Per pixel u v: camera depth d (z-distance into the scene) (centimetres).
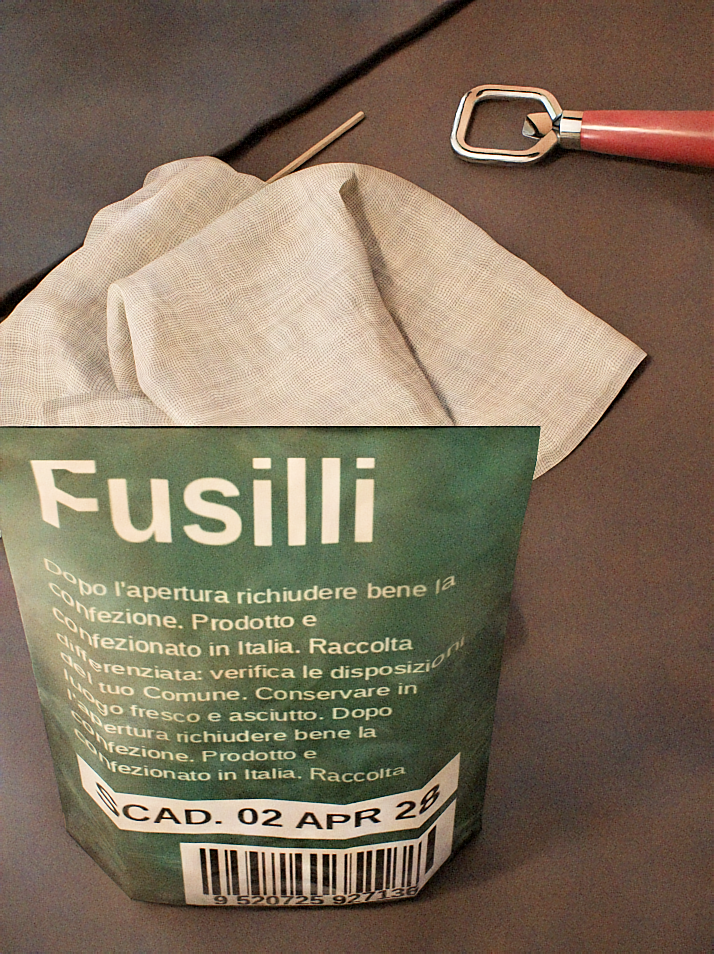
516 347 86.1
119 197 89.6
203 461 58.3
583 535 81.6
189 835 69.0
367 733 64.9
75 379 83.5
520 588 80.2
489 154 91.3
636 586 80.3
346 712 64.0
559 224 90.1
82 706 65.2
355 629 61.3
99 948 72.2
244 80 93.4
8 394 84.2
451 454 58.2
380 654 62.0
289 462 58.4
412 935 72.6
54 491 59.1
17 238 88.3
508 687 77.9
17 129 91.6
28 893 73.3
